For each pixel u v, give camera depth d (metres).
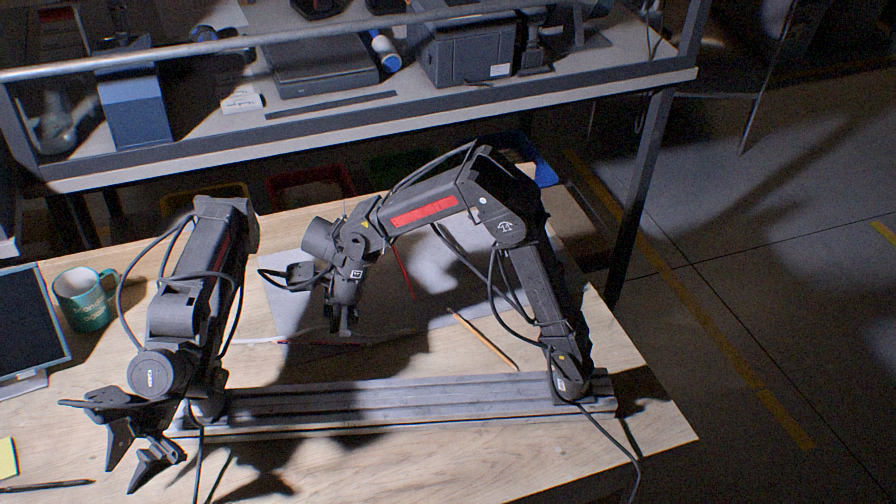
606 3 2.039
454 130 3.317
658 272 2.710
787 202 3.021
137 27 2.033
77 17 1.566
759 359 2.434
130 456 1.213
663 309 2.581
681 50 1.933
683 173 3.139
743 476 2.127
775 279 2.702
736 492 2.090
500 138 2.837
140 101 1.558
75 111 1.737
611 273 2.502
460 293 1.490
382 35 1.931
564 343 1.172
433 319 1.439
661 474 2.124
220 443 1.235
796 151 3.277
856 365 2.427
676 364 2.410
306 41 1.900
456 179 1.026
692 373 2.386
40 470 1.191
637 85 1.926
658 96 2.034
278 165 3.100
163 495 1.166
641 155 2.176
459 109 1.787
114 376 1.326
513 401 1.271
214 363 1.151
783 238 2.863
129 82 1.543
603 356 1.390
